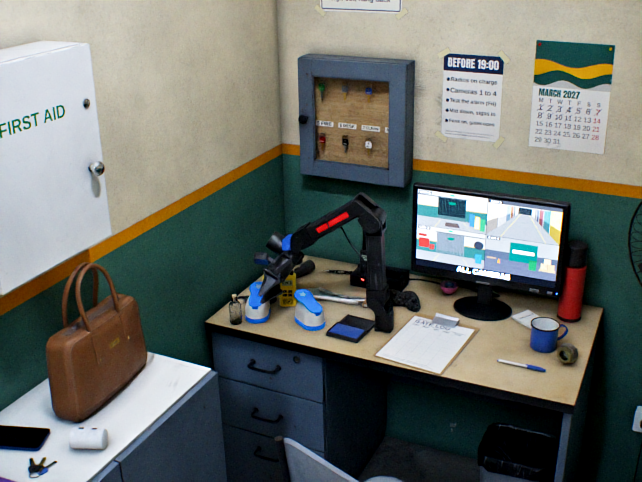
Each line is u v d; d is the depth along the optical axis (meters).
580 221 2.565
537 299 2.699
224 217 2.652
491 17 2.463
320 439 2.592
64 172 1.715
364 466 3.028
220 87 2.514
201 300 2.594
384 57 2.664
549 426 2.879
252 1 2.613
